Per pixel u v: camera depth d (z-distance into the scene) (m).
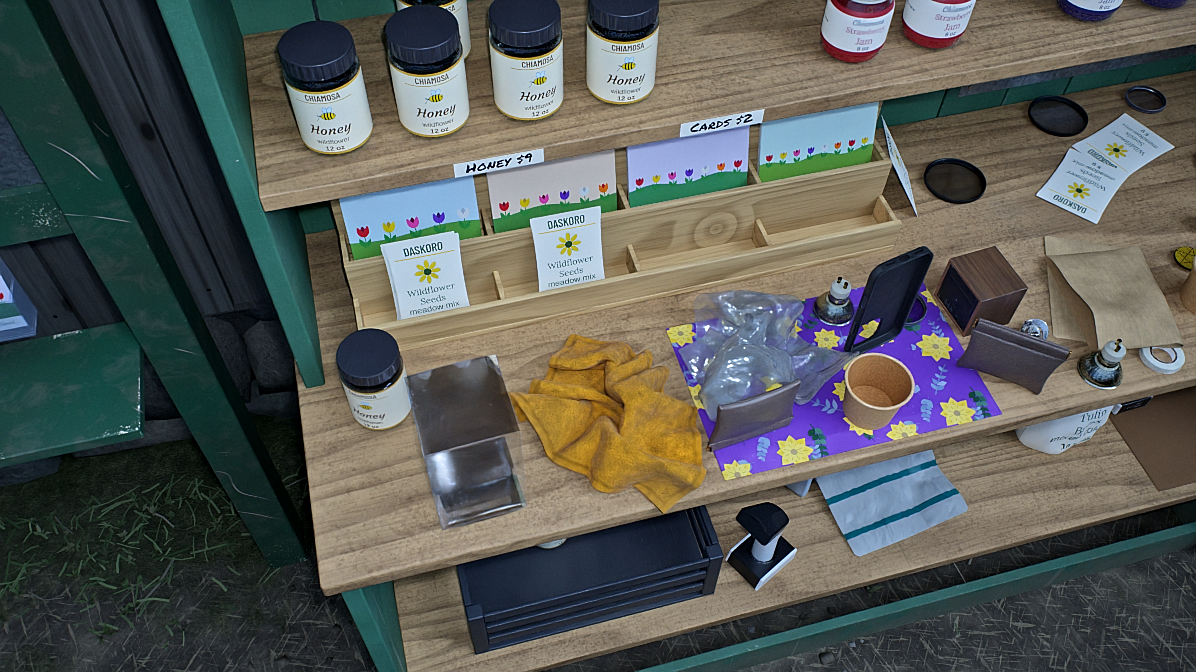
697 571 1.518
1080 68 1.423
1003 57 1.030
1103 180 1.344
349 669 1.771
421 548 1.026
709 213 1.209
